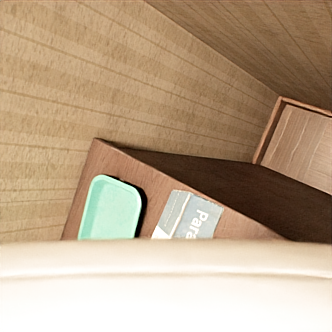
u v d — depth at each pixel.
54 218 0.589
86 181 0.584
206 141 0.895
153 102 0.669
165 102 0.698
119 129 0.625
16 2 0.405
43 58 0.459
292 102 1.131
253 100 1.016
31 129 0.487
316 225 0.595
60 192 0.576
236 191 0.631
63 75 0.492
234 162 1.037
